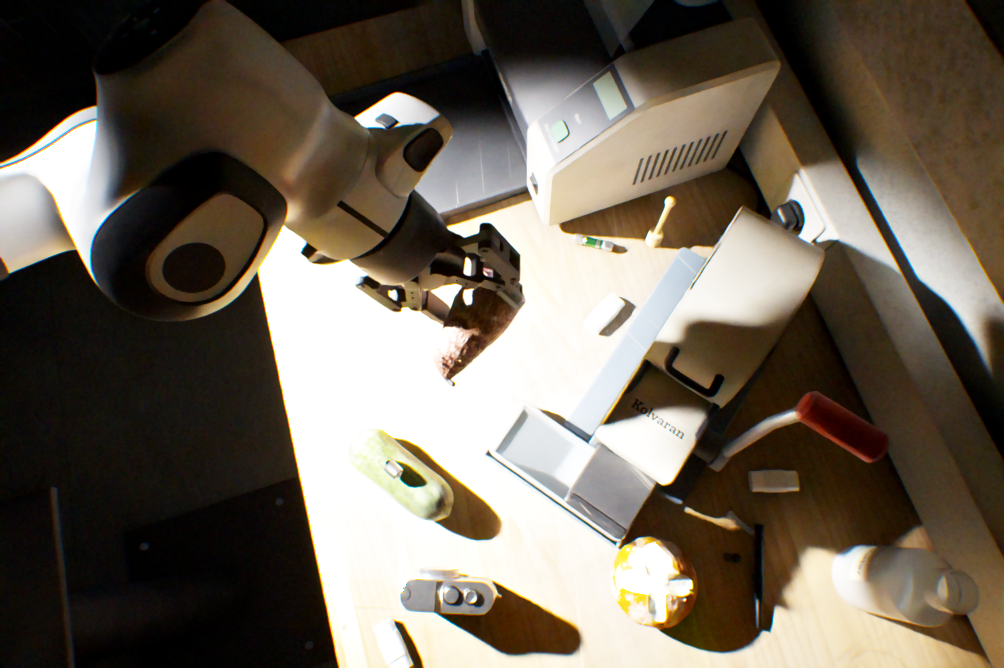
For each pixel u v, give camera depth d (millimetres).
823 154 741
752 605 713
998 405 646
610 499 651
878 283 691
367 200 413
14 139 1990
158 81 313
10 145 1984
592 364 801
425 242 471
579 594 721
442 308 608
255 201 356
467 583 669
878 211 734
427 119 428
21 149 1978
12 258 404
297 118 360
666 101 657
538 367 801
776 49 786
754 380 760
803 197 743
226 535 1605
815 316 812
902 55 195
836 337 770
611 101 673
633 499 650
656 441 640
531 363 803
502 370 802
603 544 736
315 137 373
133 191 332
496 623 714
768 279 593
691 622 709
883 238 739
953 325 673
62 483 1667
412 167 432
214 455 1678
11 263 405
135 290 346
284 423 1699
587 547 736
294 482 1640
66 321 1803
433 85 927
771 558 727
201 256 352
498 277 536
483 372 801
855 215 716
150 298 352
